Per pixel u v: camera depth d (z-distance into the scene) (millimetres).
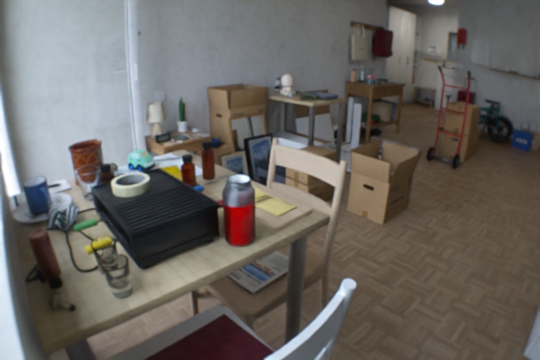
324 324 505
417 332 1436
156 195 803
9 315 274
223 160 2809
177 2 2478
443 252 2046
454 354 1287
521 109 4611
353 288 548
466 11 4780
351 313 1581
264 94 2970
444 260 1964
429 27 6991
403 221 2435
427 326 1466
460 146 3487
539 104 4355
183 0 2506
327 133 4126
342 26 3933
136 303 587
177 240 714
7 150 1768
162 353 812
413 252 2059
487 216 2494
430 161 3744
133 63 2214
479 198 2818
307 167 1291
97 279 640
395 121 4743
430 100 7285
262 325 1510
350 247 2125
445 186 3064
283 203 951
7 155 1777
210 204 765
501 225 2351
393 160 2628
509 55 4495
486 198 2819
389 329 1468
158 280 655
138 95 2324
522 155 4206
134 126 2394
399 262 1965
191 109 2922
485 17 4576
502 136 4978
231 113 2817
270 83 3450
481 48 4739
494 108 4671
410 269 1896
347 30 4020
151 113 2469
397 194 2409
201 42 2764
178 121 2748
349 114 4136
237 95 2770
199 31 2712
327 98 2936
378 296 1690
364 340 1414
